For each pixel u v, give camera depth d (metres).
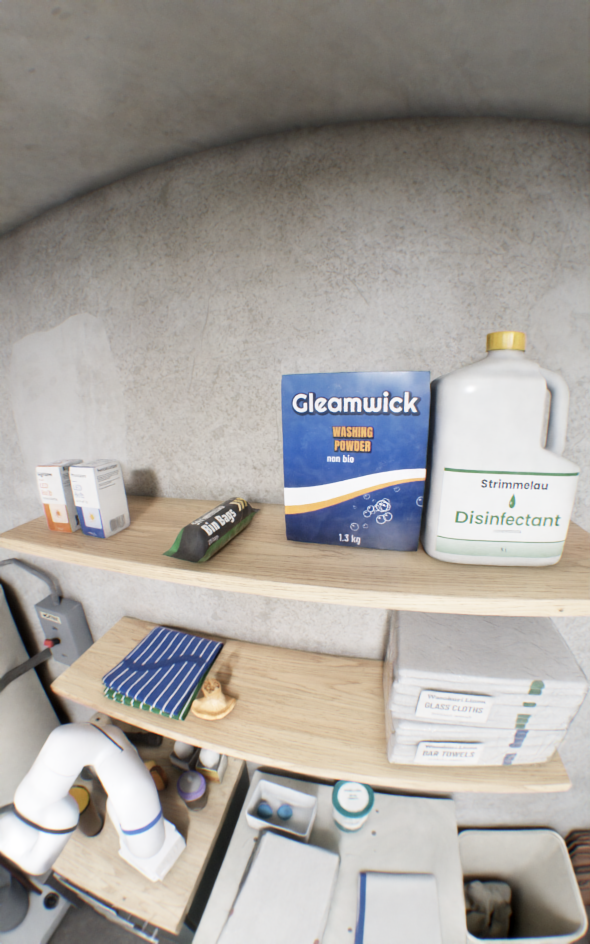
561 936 0.405
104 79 0.297
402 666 0.421
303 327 0.545
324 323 0.535
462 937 0.396
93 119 0.368
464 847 0.772
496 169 0.396
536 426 0.321
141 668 0.630
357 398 0.397
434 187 0.430
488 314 0.466
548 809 0.698
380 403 0.391
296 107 0.396
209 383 0.614
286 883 0.508
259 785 0.770
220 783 0.803
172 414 0.651
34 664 0.873
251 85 0.347
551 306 0.435
